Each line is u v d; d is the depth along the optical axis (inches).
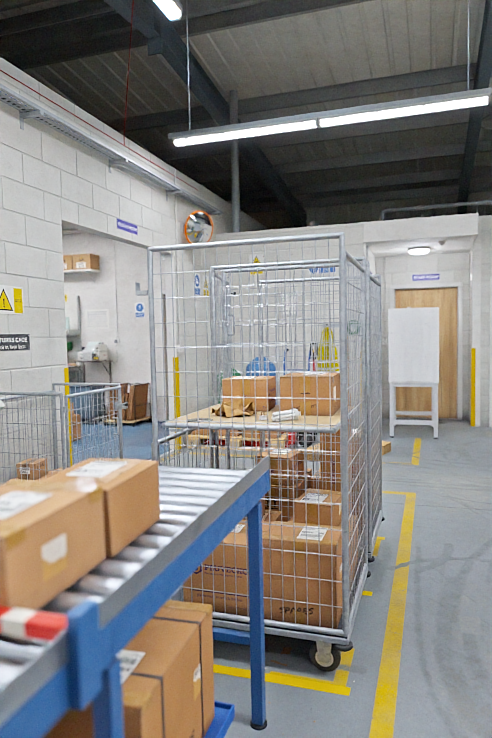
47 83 305.49
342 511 82.96
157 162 243.06
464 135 366.27
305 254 294.49
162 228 247.65
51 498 46.59
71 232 366.20
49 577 42.91
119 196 213.50
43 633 36.29
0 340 154.43
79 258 355.14
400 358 279.33
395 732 74.32
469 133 323.04
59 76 299.11
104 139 203.97
